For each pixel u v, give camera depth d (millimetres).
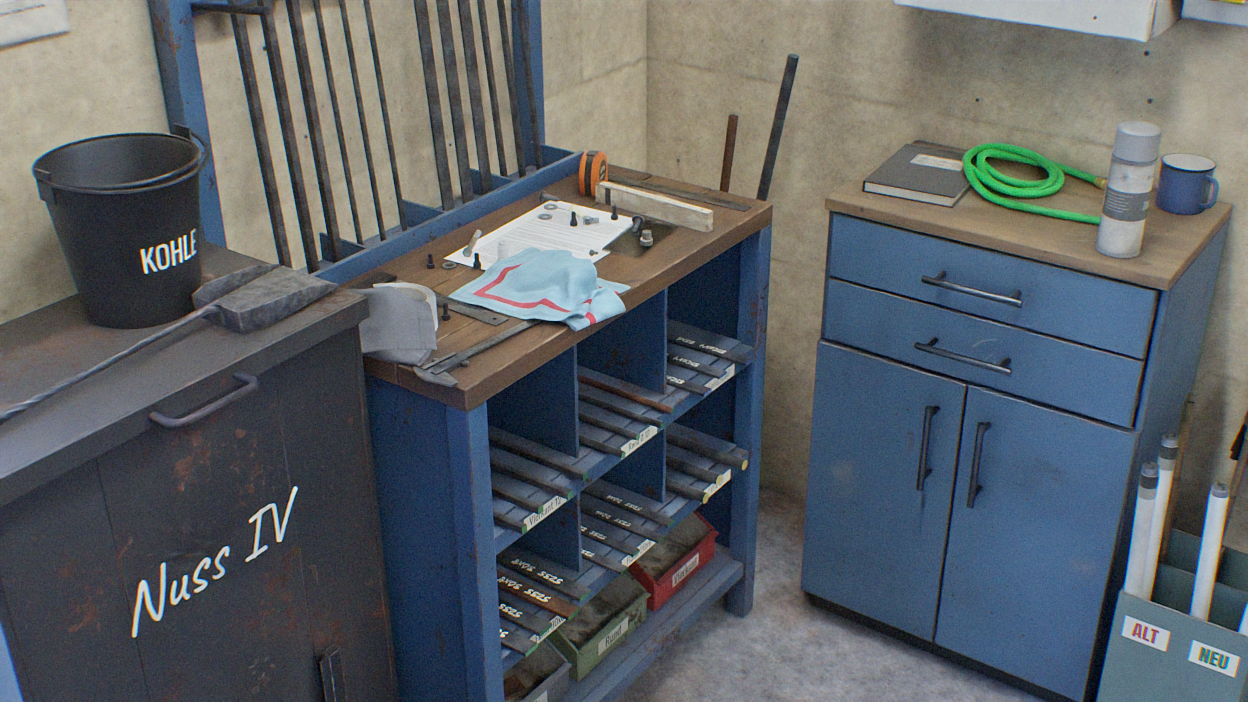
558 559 2223
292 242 2184
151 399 1545
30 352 1648
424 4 2153
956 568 2453
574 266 1985
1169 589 2227
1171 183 2215
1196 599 2084
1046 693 2501
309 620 1891
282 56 2063
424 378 1779
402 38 2263
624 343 2284
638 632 2473
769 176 2639
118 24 1818
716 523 2694
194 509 1657
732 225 2252
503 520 1936
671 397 2276
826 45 2611
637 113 2900
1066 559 2310
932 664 2600
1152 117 2302
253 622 1797
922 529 2464
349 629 1968
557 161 2442
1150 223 2200
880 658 2616
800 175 2760
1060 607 2355
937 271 2240
